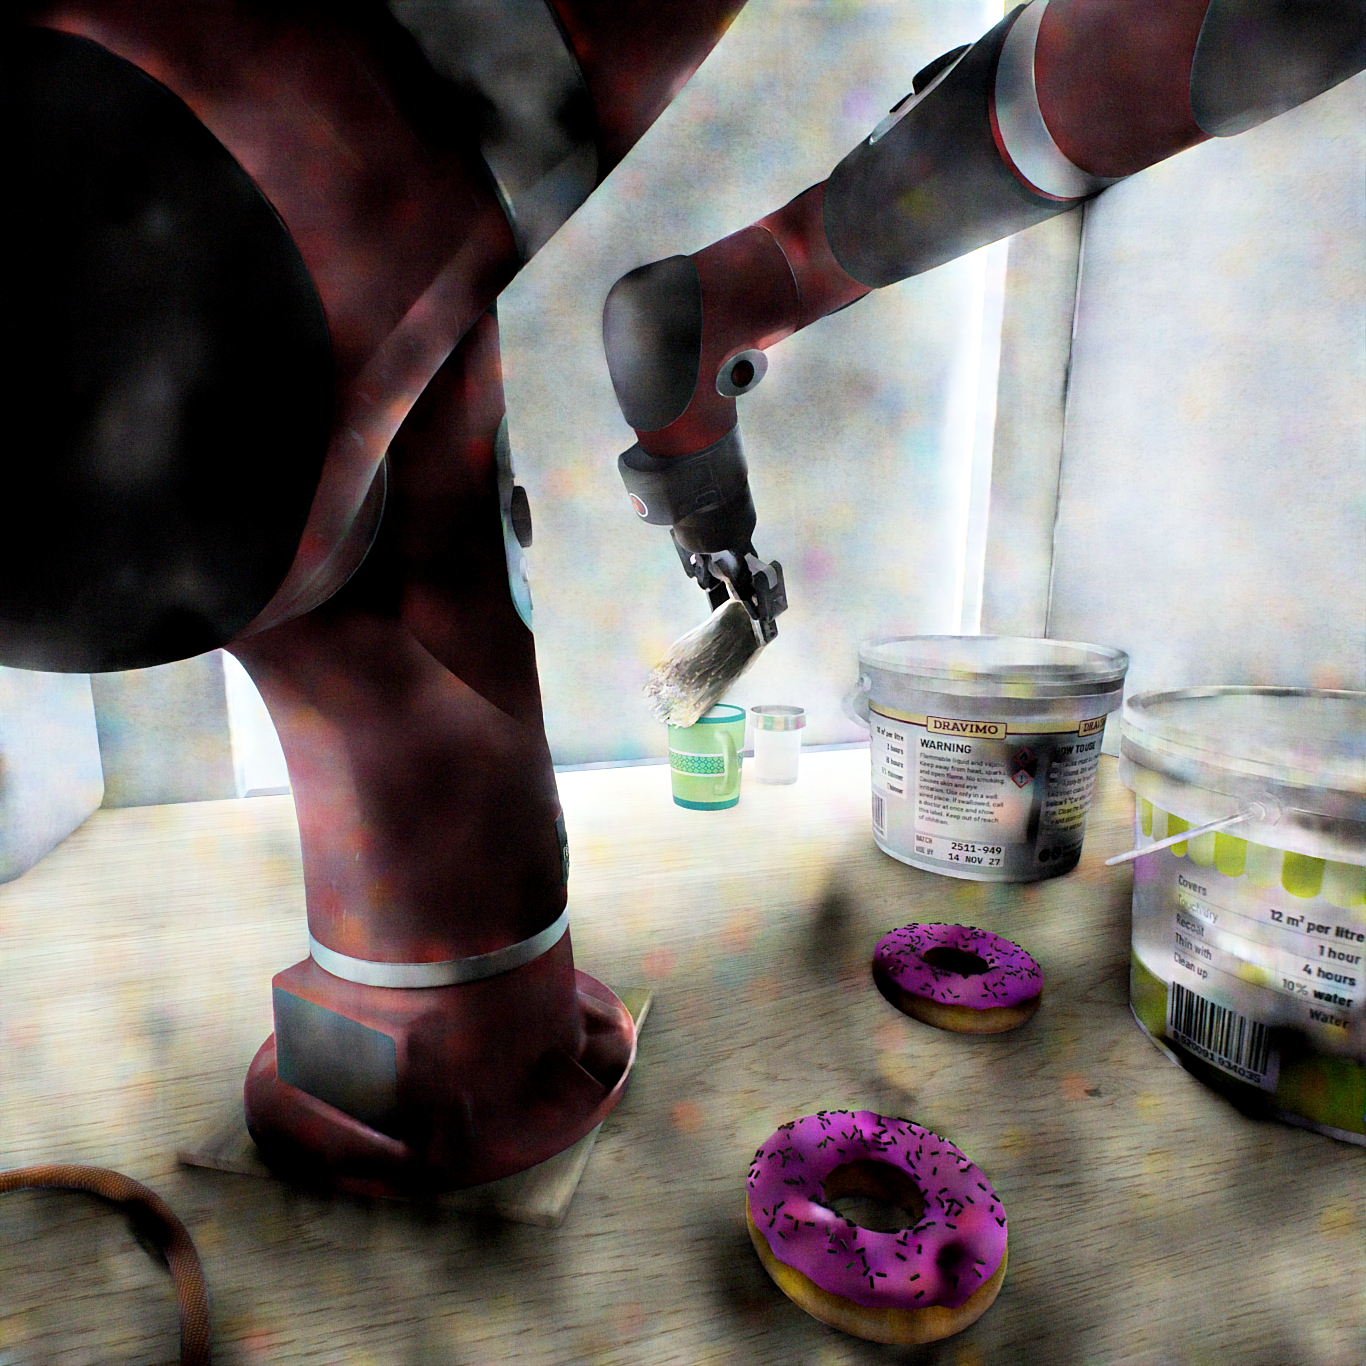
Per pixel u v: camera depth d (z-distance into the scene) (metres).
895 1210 0.375
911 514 1.250
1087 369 1.196
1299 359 0.921
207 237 0.168
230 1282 0.338
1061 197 0.410
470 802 0.391
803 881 0.745
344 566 0.311
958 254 0.496
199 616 0.217
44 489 0.175
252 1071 0.444
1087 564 1.217
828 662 1.254
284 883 0.741
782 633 1.223
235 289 0.174
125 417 0.175
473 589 0.393
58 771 0.802
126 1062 0.483
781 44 1.070
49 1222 0.368
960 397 1.238
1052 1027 0.518
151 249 0.165
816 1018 0.528
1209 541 1.034
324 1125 0.403
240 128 0.164
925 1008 0.507
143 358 0.171
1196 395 1.039
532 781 0.419
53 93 0.160
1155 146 0.353
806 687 1.251
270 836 0.861
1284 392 0.938
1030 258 1.172
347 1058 0.398
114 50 0.160
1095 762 0.748
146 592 0.200
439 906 0.387
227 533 0.202
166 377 0.175
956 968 0.566
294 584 0.243
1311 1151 0.412
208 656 0.955
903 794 0.771
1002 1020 0.497
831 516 1.212
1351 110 0.858
